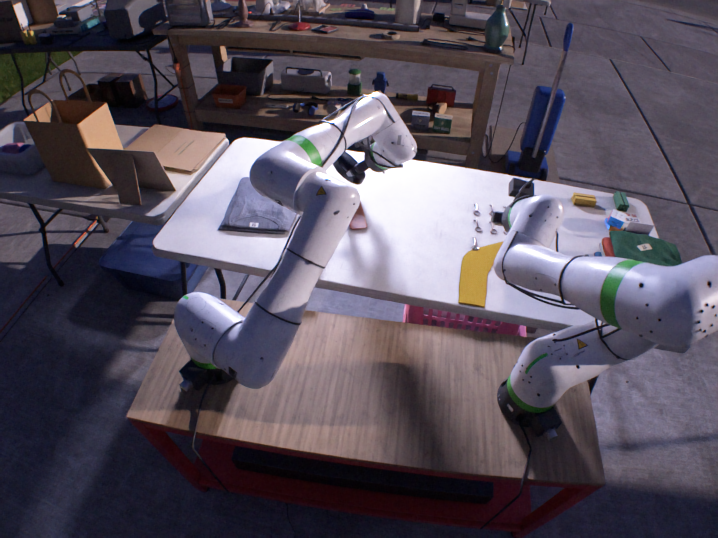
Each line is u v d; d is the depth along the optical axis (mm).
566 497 1112
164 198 1625
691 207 2963
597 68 4780
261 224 1508
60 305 2159
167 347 1221
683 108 4202
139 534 1447
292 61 4461
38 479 1539
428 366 1212
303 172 964
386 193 1679
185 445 1700
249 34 2658
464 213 1611
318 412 1108
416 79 4207
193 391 1131
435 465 1021
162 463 1641
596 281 730
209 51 4685
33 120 1532
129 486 1566
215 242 1465
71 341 2010
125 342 2026
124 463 1627
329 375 1183
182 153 1820
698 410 1849
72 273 2319
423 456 1036
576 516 1546
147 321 2118
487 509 1438
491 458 1035
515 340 1280
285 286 945
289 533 1494
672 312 589
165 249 1435
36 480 1535
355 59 2749
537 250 936
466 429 1087
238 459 1437
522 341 1278
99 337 2036
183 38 2813
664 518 1522
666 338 609
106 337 2039
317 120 3117
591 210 1659
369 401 1134
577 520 1535
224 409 1101
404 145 1285
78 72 4287
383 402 1133
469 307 1309
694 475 1637
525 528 1374
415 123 3029
